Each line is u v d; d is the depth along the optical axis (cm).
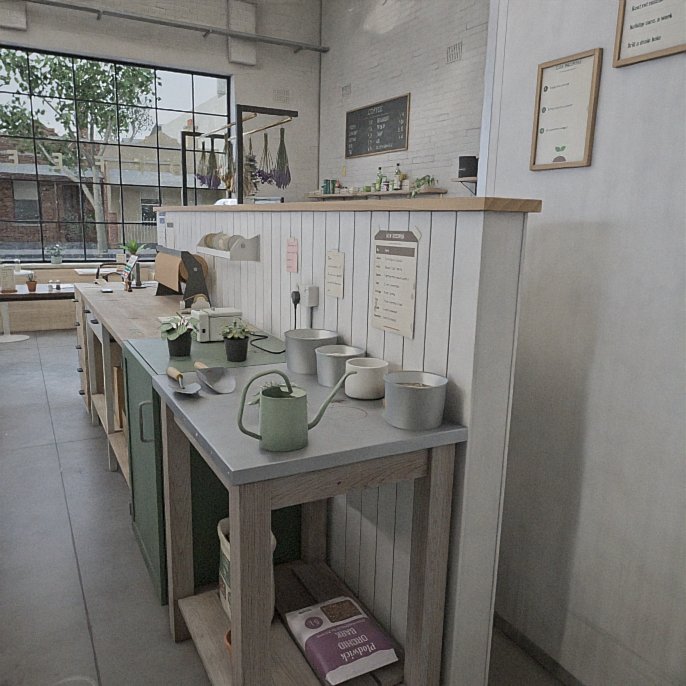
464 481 149.3
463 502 150.4
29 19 688.1
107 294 370.5
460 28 597.8
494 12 188.7
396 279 168.6
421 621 154.9
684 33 136.3
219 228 310.9
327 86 851.0
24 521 273.1
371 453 133.5
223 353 218.7
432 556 151.6
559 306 175.2
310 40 851.0
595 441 167.7
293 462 124.2
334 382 177.6
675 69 139.7
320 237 209.0
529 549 193.7
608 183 157.7
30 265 734.3
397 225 166.5
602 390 164.3
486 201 132.6
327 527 222.4
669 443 148.2
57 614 210.5
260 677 133.2
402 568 178.1
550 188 174.8
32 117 725.5
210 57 790.5
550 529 185.0
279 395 136.1
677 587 149.3
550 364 179.9
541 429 185.1
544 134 174.0
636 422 155.9
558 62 166.6
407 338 166.4
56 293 495.4
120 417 331.6
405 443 137.6
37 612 211.3
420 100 664.3
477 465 150.8
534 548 191.7
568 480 177.3
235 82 812.7
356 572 204.6
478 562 157.9
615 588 165.6
